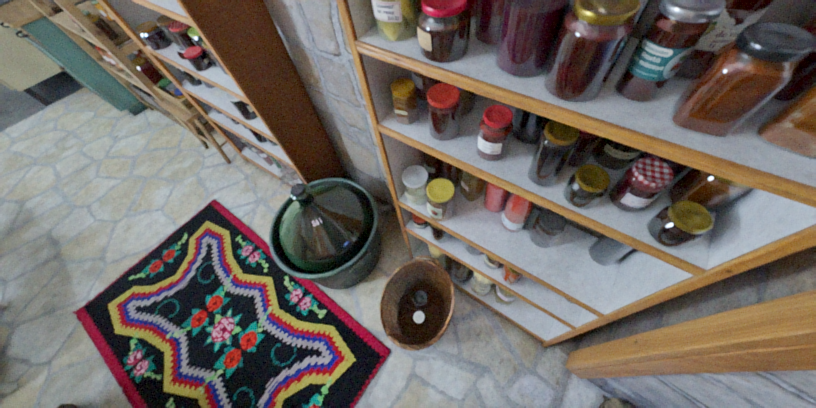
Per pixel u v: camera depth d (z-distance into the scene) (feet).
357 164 5.566
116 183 7.100
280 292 5.325
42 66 8.625
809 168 1.164
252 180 6.813
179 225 6.309
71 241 6.318
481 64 1.682
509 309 4.604
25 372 5.011
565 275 2.965
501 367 4.459
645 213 1.899
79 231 6.439
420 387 4.407
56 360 5.063
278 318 5.084
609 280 2.907
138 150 7.655
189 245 5.995
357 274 4.914
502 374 4.411
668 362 2.470
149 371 4.815
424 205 3.533
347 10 1.761
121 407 4.609
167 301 5.413
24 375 4.987
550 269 3.008
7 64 8.156
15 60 8.228
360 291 5.237
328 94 4.261
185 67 4.328
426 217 3.442
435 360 4.577
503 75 1.614
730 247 1.596
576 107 1.439
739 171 1.193
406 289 5.122
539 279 2.962
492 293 4.752
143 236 6.234
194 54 4.041
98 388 4.778
